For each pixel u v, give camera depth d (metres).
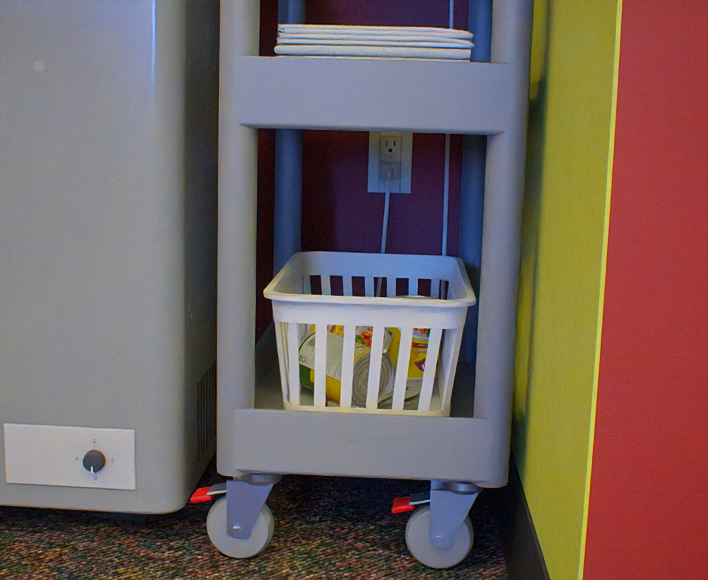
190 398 1.200
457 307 1.131
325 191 1.721
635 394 0.733
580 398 0.783
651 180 0.707
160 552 1.165
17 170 1.106
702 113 0.697
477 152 1.479
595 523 0.751
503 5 1.004
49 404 1.149
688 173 0.705
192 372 1.206
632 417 0.736
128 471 1.155
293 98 1.026
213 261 1.314
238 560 1.151
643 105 0.699
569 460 0.822
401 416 1.076
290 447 1.088
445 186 1.535
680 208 0.709
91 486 1.161
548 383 0.957
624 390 0.733
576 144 0.844
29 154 1.103
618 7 0.689
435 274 1.476
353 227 1.728
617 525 0.750
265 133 1.710
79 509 1.170
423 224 1.721
